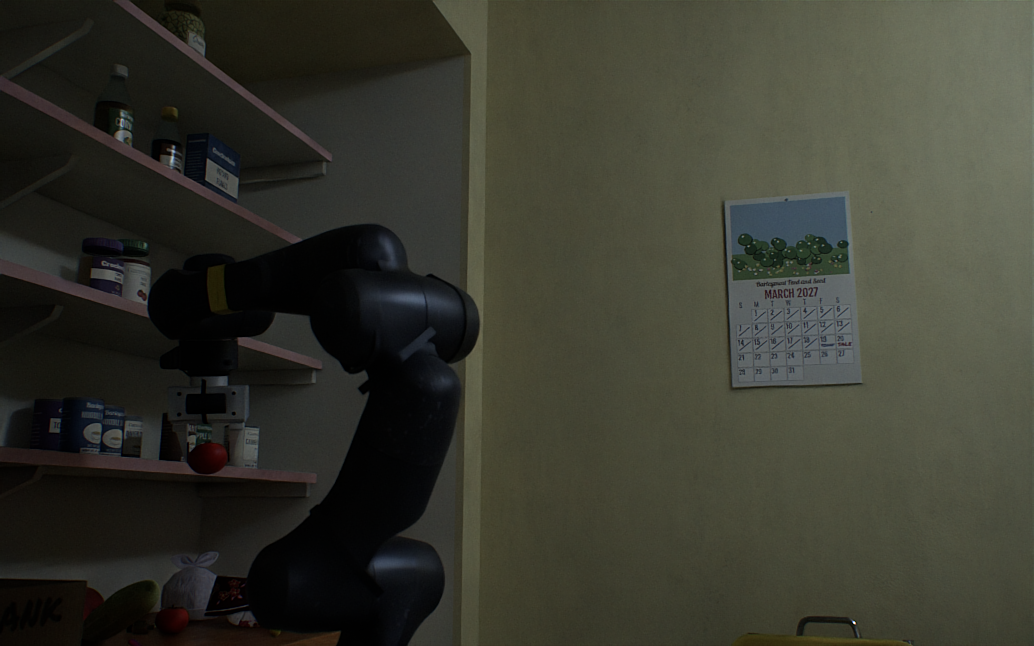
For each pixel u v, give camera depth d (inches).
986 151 84.86
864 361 84.10
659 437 87.63
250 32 91.59
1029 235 82.50
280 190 98.47
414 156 95.01
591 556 87.15
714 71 93.27
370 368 44.12
